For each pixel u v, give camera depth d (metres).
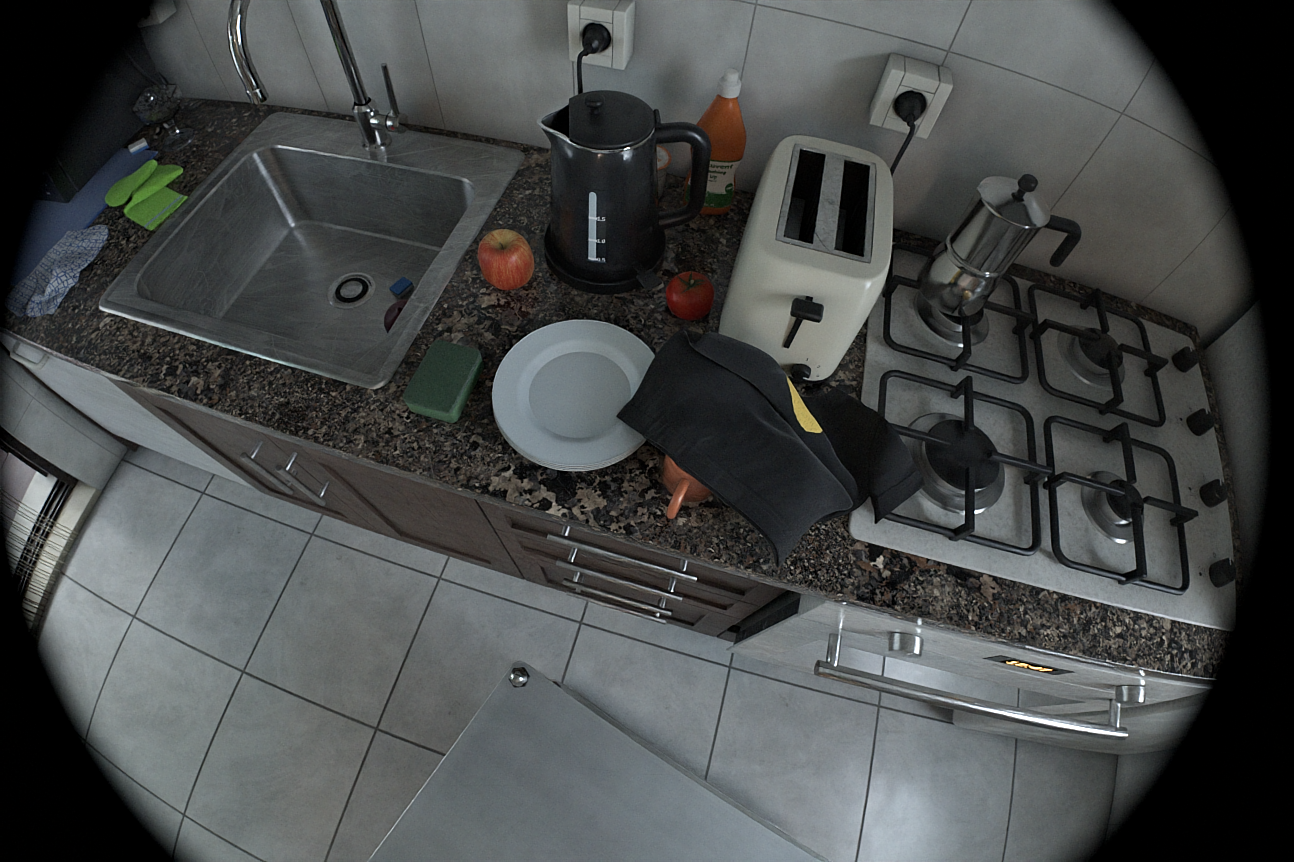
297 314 0.954
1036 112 0.652
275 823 1.155
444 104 0.908
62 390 1.197
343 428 0.665
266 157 0.936
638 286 0.786
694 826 0.495
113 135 0.879
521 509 0.643
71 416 1.363
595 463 0.618
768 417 0.618
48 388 1.241
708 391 0.608
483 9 0.745
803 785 1.261
